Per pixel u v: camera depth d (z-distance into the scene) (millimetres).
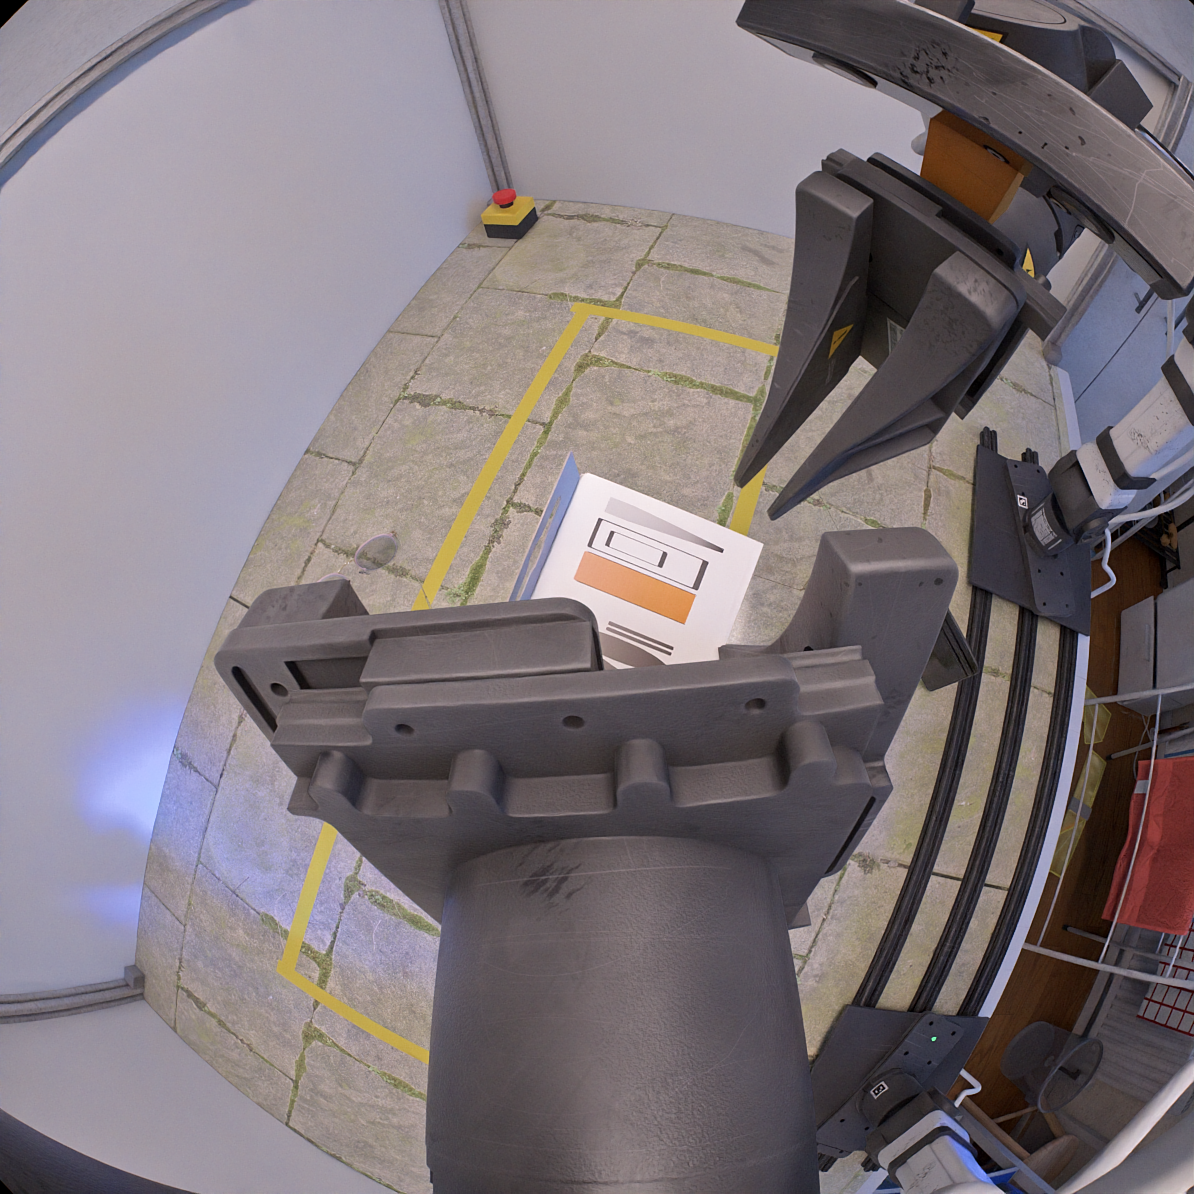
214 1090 343
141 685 471
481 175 721
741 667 56
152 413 393
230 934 458
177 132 230
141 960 439
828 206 104
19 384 217
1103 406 777
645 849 64
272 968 445
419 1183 337
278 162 374
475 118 609
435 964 446
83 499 339
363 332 666
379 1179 335
